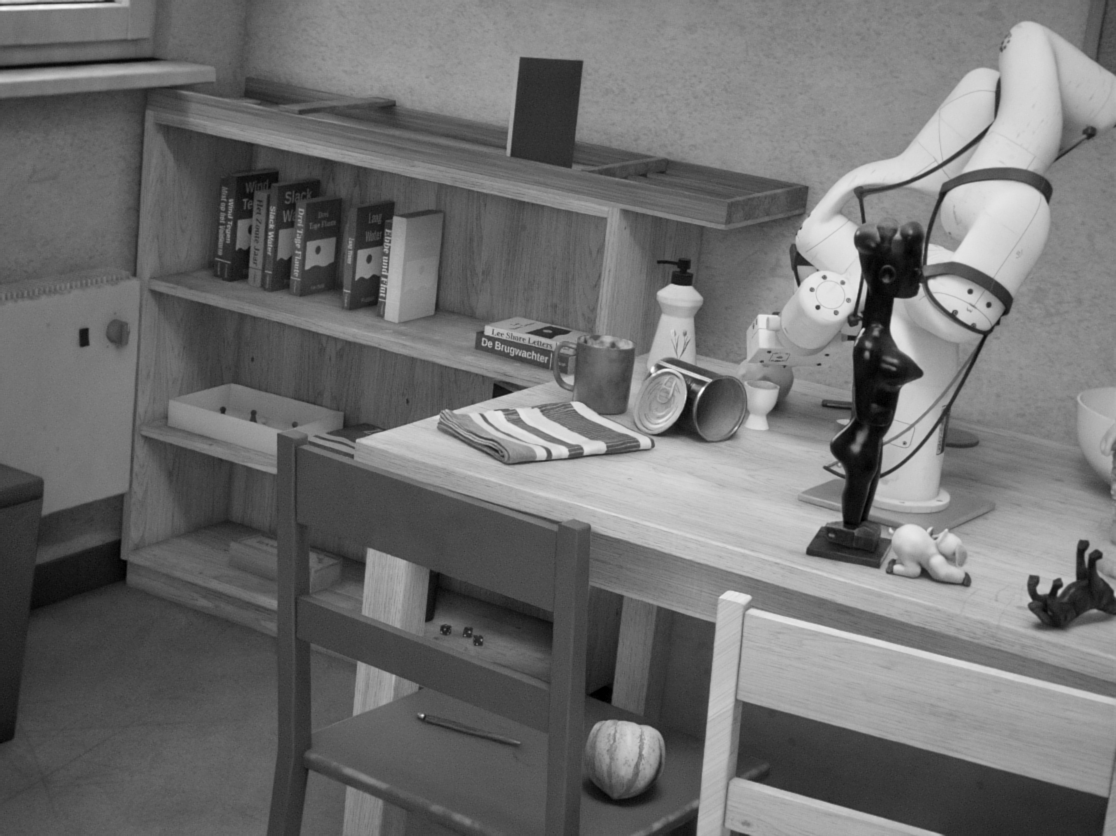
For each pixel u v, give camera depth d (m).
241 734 3.805
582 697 2.398
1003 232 2.637
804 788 3.578
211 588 4.279
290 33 4.334
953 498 2.853
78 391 4.078
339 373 4.402
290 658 2.615
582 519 2.701
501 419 2.974
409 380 4.317
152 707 3.873
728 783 2.220
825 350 3.045
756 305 3.916
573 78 3.882
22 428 3.977
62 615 4.236
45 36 3.963
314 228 4.209
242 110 4.043
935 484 2.798
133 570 4.404
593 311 4.077
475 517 2.393
